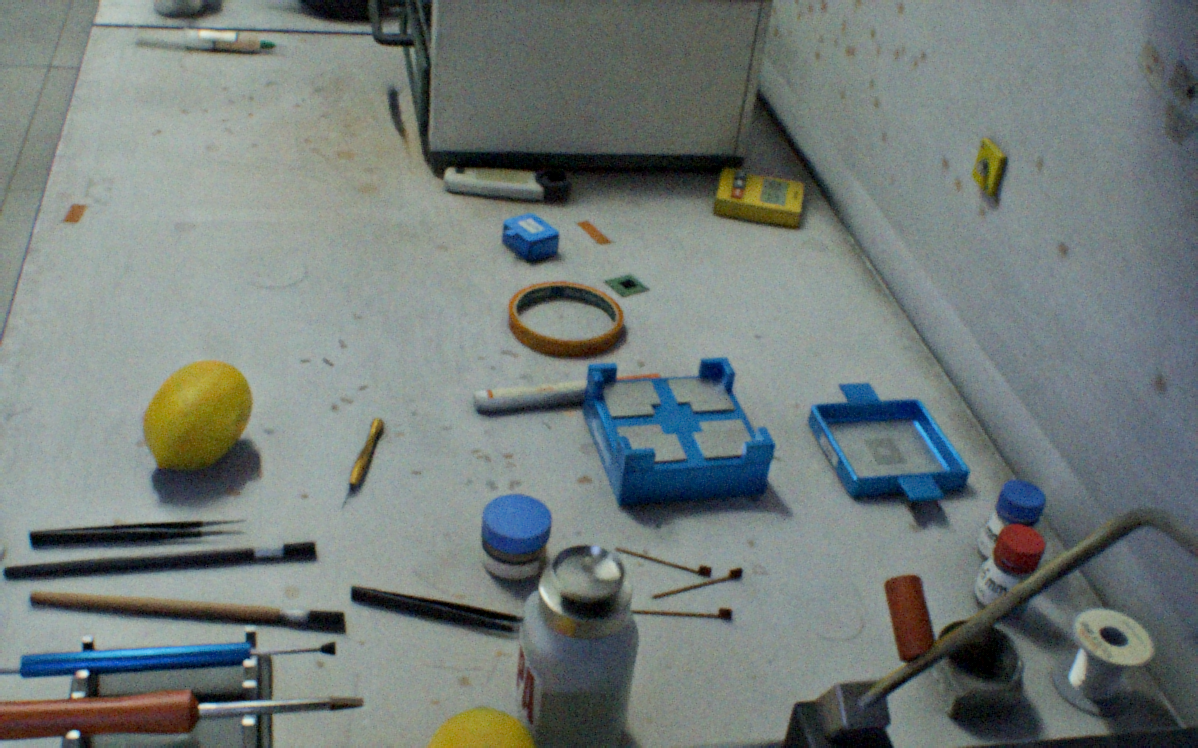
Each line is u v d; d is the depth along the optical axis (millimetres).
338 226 1116
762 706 737
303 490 842
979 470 935
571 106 1196
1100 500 841
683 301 1077
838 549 851
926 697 755
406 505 841
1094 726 751
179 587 763
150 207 1109
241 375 848
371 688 718
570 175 1195
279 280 1039
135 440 864
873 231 1163
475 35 1142
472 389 949
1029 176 914
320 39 1438
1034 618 818
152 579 766
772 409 968
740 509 873
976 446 958
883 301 1111
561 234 1146
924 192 1067
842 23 1218
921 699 754
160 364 934
